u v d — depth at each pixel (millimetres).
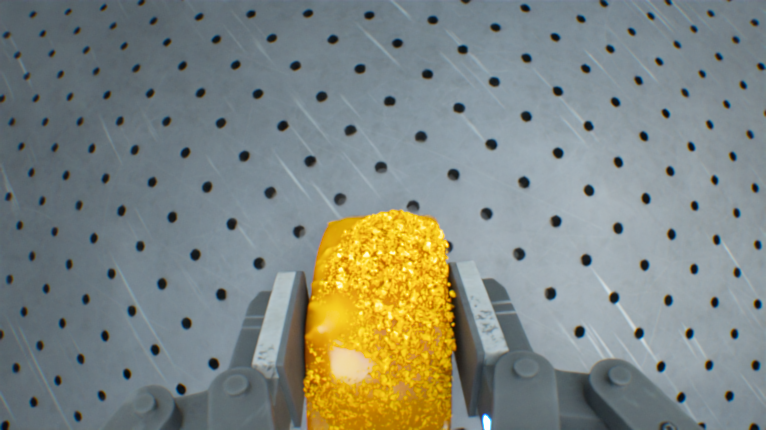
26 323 205
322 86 219
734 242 196
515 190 206
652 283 195
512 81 216
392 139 213
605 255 199
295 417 91
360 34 224
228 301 203
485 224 204
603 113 211
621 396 68
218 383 76
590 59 217
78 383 198
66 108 227
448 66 218
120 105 224
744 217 198
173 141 218
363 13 226
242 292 203
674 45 223
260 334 91
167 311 203
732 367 185
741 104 210
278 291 105
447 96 216
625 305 194
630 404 66
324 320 105
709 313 191
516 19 222
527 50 219
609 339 192
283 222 208
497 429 66
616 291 196
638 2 223
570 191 205
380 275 112
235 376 76
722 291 192
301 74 221
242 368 80
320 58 222
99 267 208
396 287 109
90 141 221
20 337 203
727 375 184
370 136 213
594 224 202
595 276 198
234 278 205
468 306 97
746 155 204
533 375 74
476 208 206
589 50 218
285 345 88
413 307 106
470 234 204
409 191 208
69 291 207
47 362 200
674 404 64
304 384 102
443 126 213
